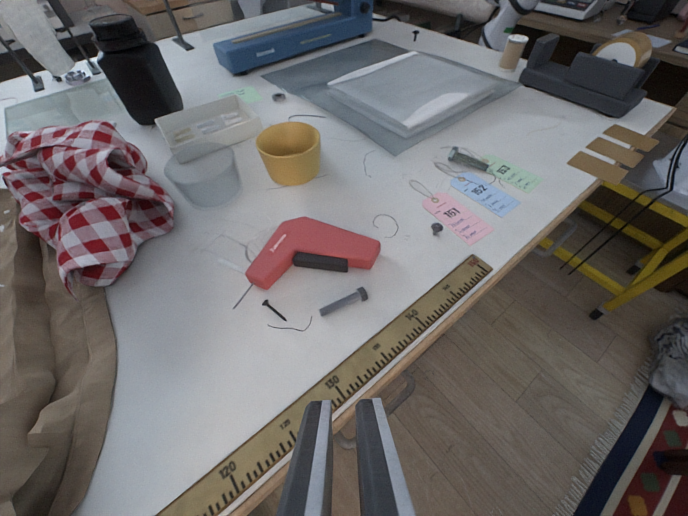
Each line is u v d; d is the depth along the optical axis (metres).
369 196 0.380
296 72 0.629
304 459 0.065
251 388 0.242
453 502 0.866
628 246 1.426
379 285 0.298
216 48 0.605
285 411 0.229
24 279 0.287
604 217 1.288
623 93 0.450
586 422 0.980
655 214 1.278
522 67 0.614
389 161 0.425
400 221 0.351
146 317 0.284
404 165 0.418
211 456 0.213
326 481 0.065
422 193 0.379
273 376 0.247
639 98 0.465
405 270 0.308
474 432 0.974
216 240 0.342
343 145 0.453
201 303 0.291
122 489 0.203
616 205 1.381
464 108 0.503
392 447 0.068
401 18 2.195
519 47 0.563
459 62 0.637
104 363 0.254
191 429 0.224
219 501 0.196
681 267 0.866
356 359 0.252
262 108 0.534
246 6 1.330
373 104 0.479
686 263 0.851
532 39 1.636
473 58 0.649
